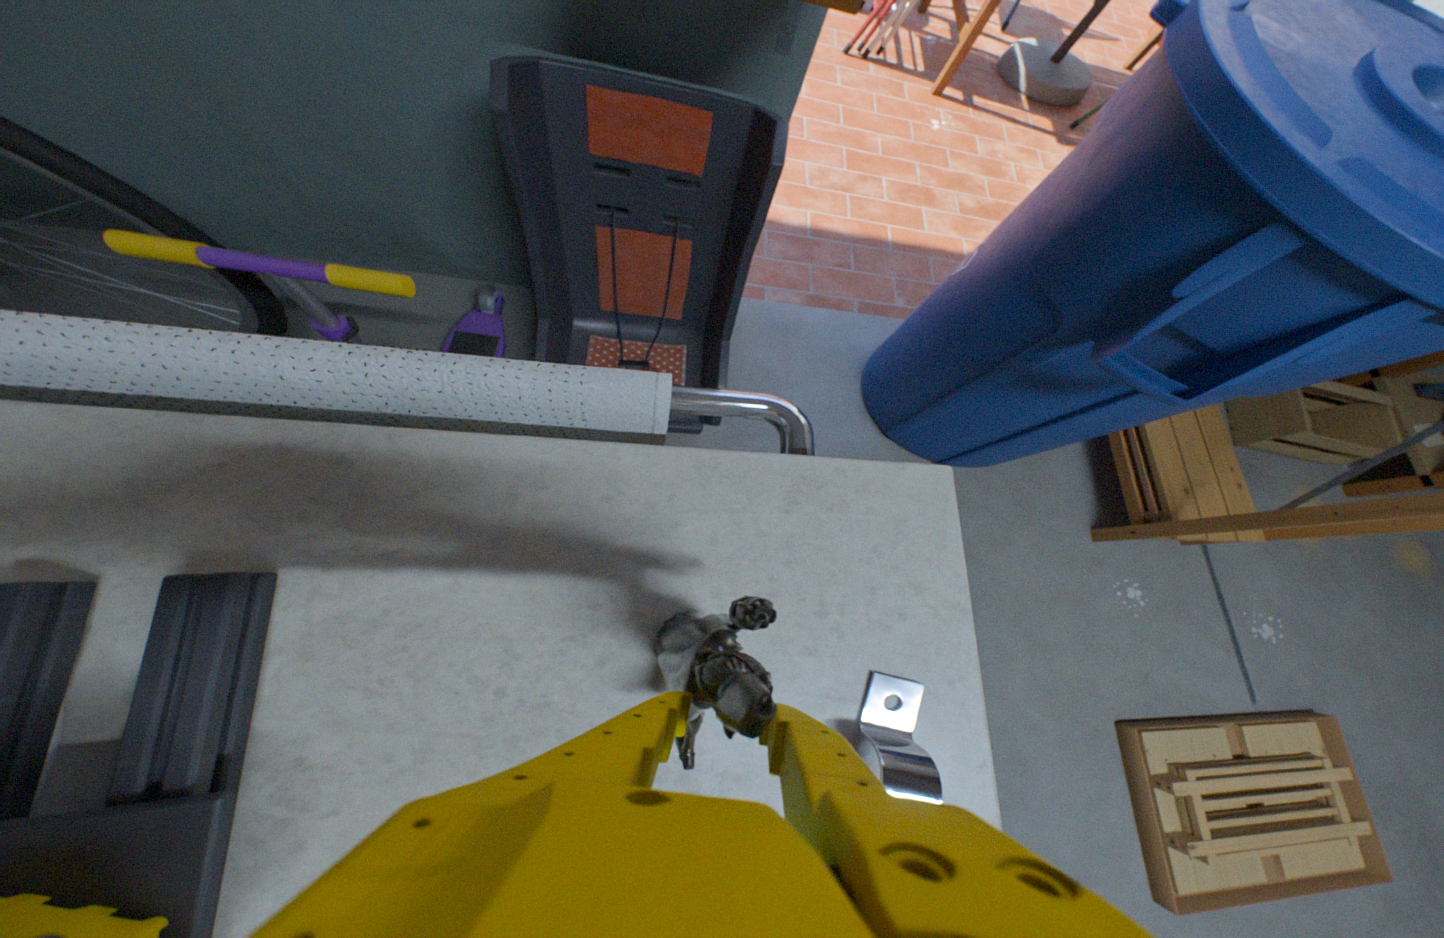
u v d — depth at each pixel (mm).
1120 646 1197
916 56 1839
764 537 214
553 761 66
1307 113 435
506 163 637
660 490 210
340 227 981
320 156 815
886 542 225
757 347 1257
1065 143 1861
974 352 864
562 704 177
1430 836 1209
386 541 182
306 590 171
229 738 145
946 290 928
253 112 739
